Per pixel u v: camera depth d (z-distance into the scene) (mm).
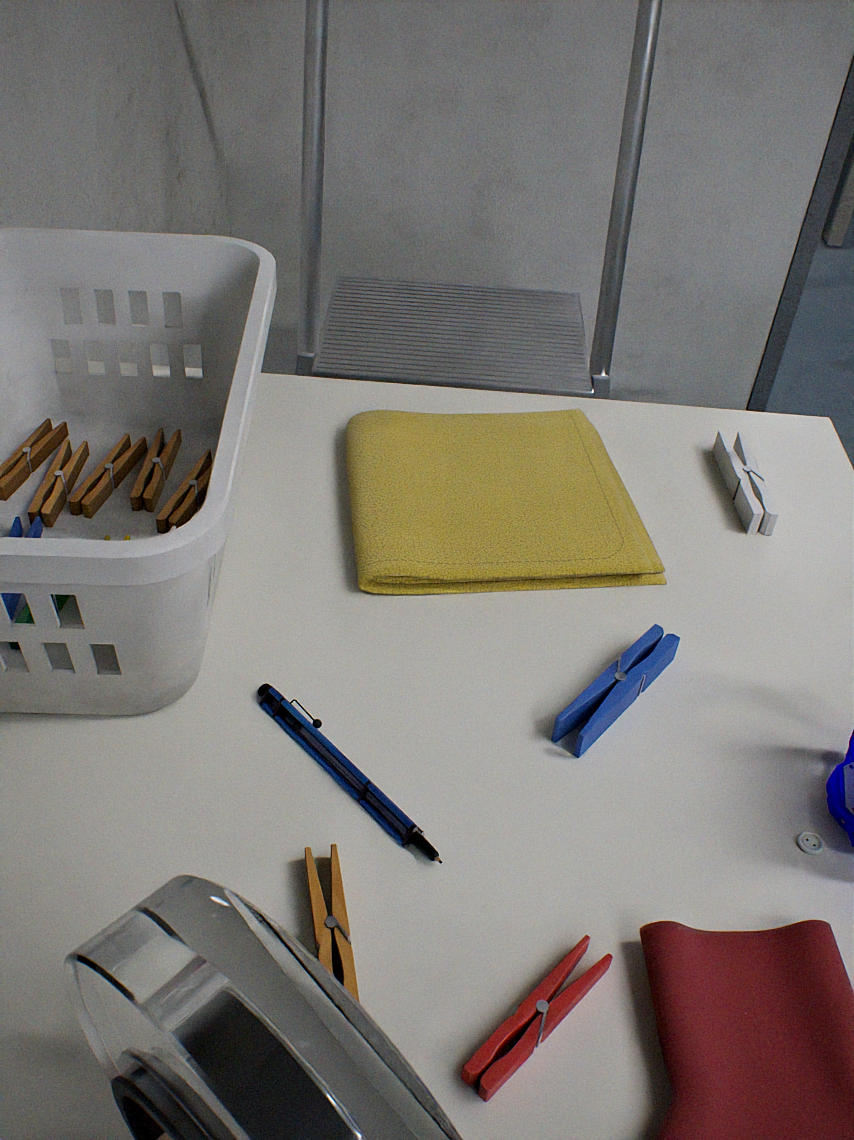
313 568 564
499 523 583
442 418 662
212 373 637
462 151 1510
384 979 389
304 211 1110
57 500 575
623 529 586
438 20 1396
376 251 1618
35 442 618
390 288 1310
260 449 646
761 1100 356
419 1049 370
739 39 1392
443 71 1439
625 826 448
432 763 468
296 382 709
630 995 390
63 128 890
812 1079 361
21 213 817
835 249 3114
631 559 567
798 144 1479
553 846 438
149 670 451
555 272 1627
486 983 390
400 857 430
